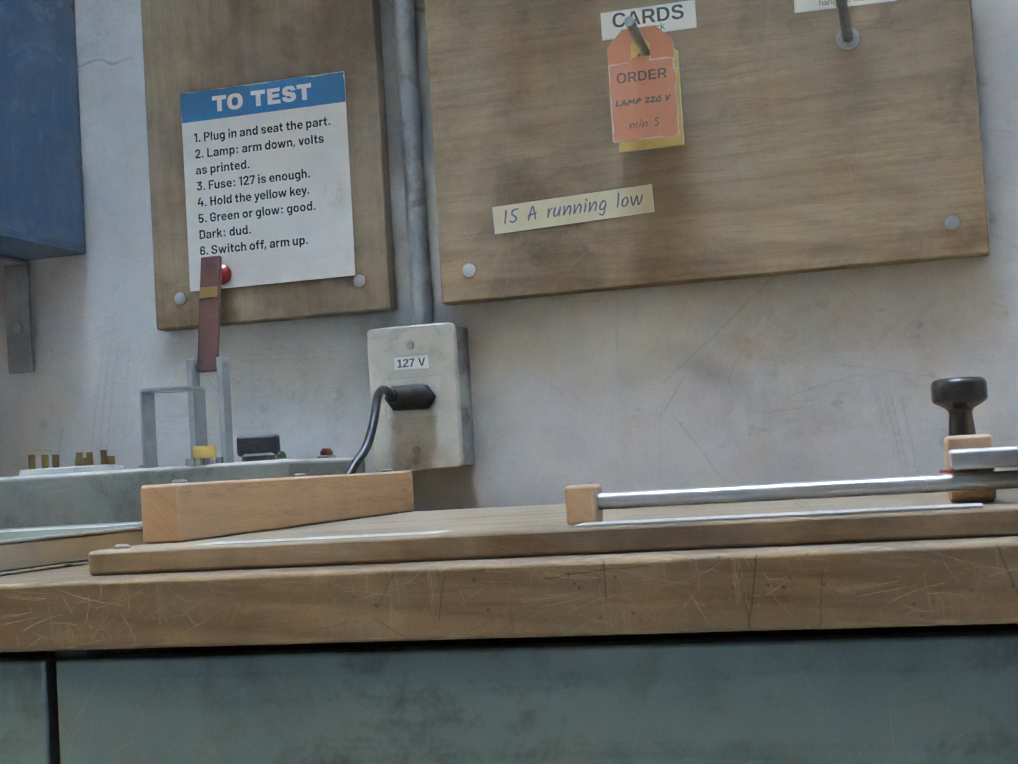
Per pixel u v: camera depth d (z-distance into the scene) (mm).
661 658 629
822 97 1132
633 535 643
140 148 1316
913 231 1111
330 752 668
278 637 660
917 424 1129
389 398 1148
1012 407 1111
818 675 611
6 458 1343
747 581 604
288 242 1247
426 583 642
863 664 607
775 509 720
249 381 1281
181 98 1278
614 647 635
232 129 1264
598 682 636
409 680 659
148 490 761
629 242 1169
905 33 1117
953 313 1124
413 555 670
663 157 1164
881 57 1121
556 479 1204
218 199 1266
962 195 1102
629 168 1171
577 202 1181
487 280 1200
